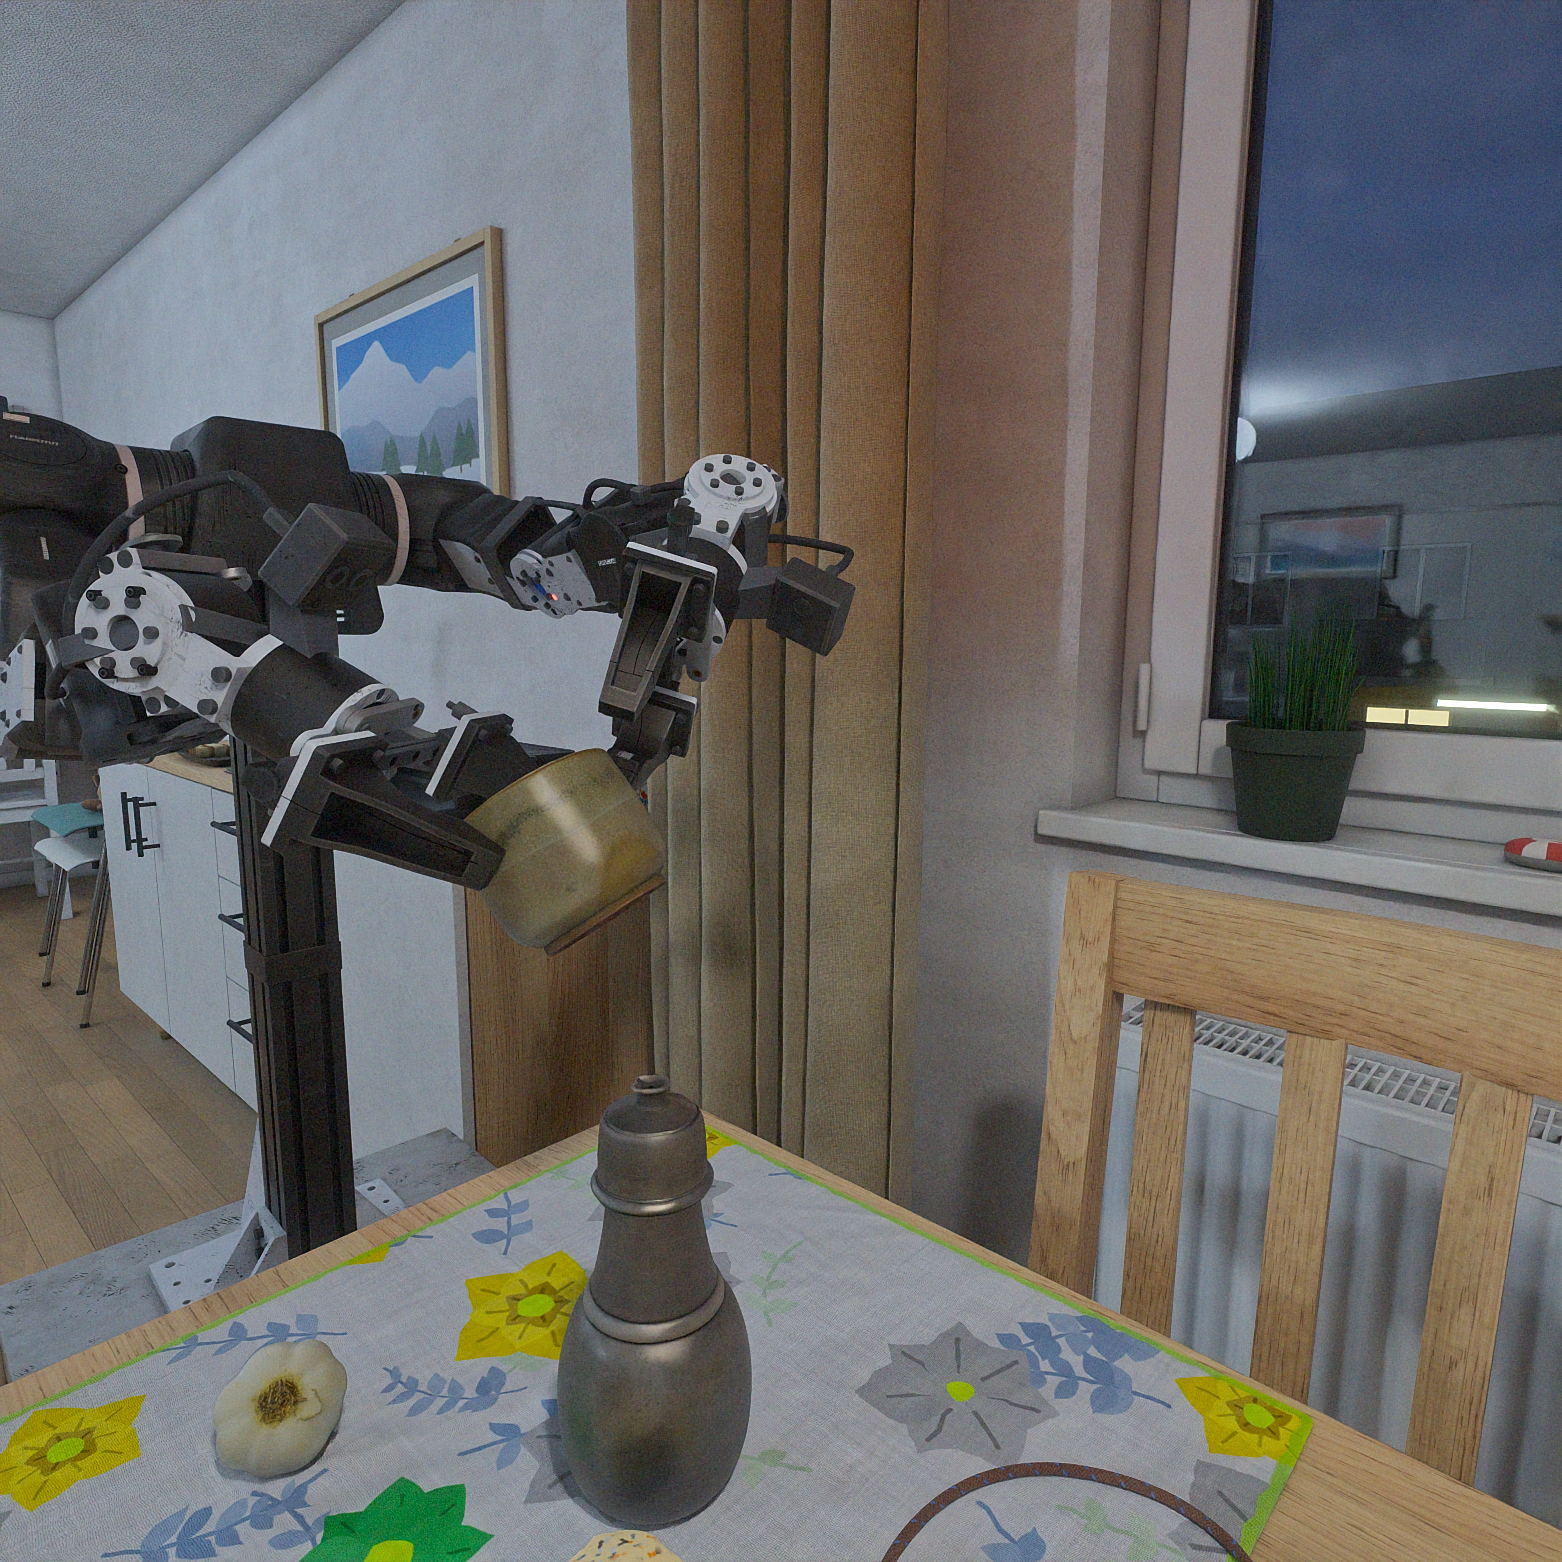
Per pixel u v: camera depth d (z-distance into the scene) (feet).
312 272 7.853
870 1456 1.347
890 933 3.718
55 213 9.872
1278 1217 1.994
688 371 3.976
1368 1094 2.876
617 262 5.340
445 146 6.365
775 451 3.797
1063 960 2.230
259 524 2.506
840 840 3.618
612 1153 1.198
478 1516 1.253
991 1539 1.223
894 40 3.265
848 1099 3.765
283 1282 1.706
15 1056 8.218
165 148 8.522
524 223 5.874
